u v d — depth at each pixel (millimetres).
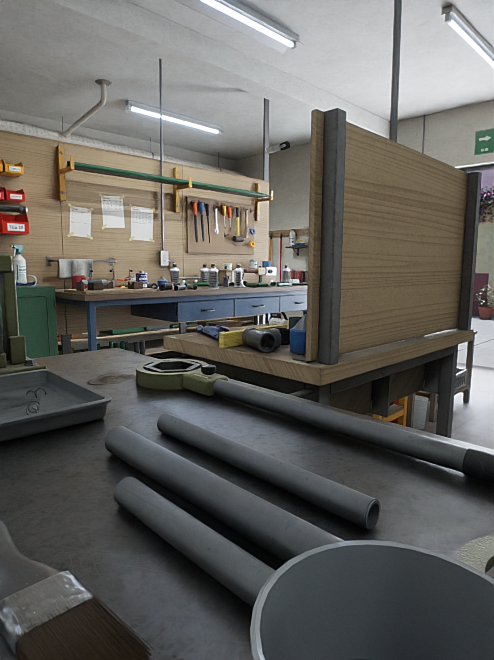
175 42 2997
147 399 593
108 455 416
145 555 271
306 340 859
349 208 894
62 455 414
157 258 3540
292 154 6145
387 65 3604
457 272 1319
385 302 1035
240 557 239
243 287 3357
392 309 1062
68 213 3010
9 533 274
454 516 315
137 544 282
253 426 496
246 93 4248
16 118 4757
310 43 3264
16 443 440
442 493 348
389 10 2809
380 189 968
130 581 248
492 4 2702
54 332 2579
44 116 4890
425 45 3254
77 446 435
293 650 148
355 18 2914
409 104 4471
